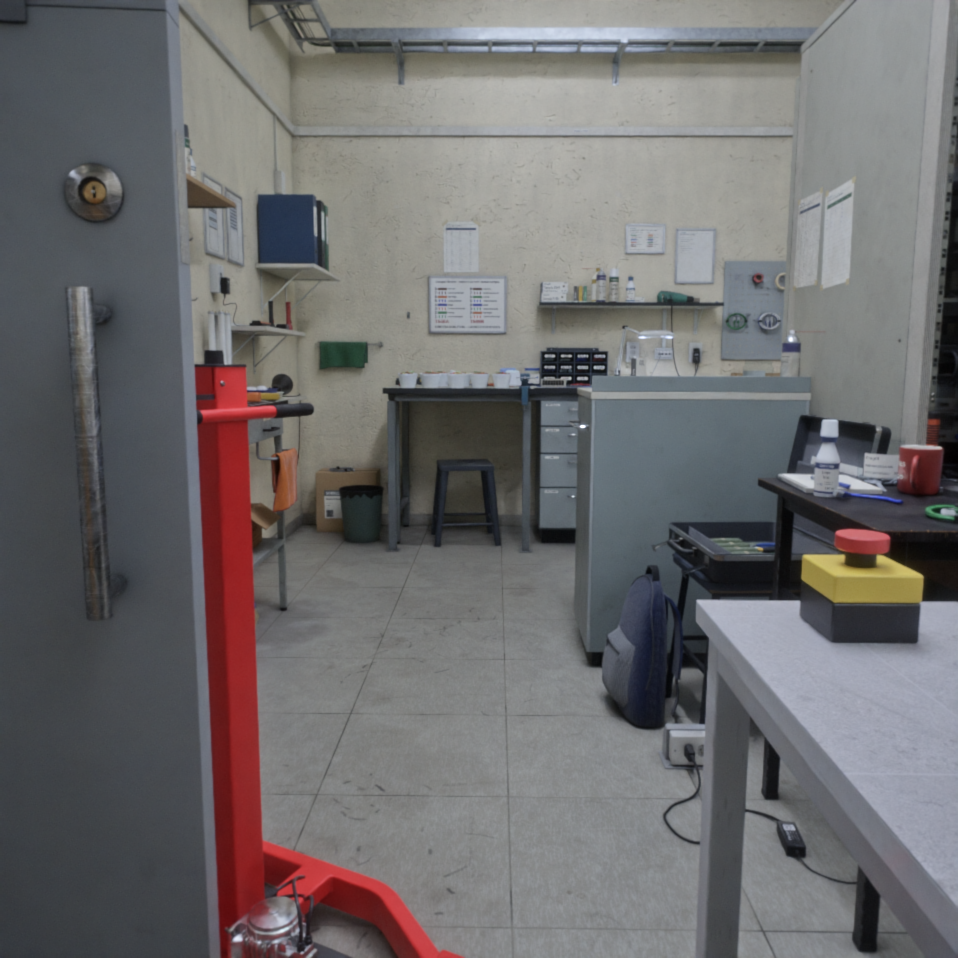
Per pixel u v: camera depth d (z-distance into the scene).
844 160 2.470
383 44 4.586
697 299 4.860
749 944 1.432
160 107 0.749
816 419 2.426
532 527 5.084
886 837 0.383
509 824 1.802
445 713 2.373
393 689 2.546
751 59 4.740
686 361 4.982
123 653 0.816
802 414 2.449
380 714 2.364
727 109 4.779
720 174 4.829
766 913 1.513
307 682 2.599
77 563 0.800
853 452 2.188
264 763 2.072
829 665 0.585
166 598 0.812
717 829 0.732
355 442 5.076
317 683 2.591
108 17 0.736
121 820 0.839
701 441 2.612
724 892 0.740
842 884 1.599
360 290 4.949
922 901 0.351
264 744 2.175
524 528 4.404
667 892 1.572
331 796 1.915
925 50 2.006
